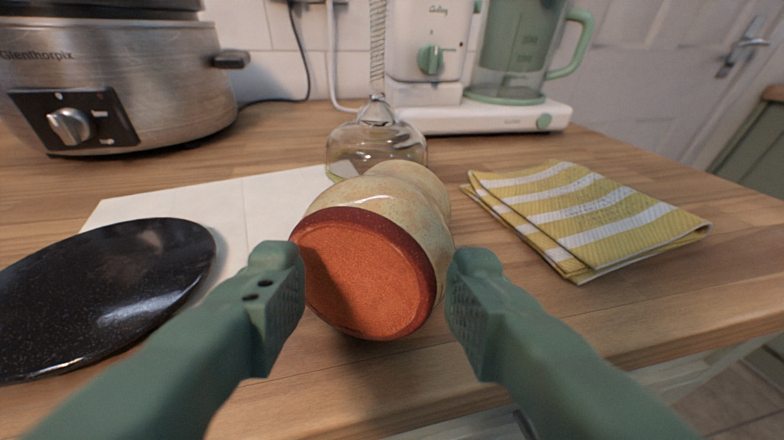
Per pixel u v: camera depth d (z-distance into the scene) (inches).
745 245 8.56
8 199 9.88
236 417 4.60
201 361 2.06
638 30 27.65
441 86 14.51
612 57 28.43
